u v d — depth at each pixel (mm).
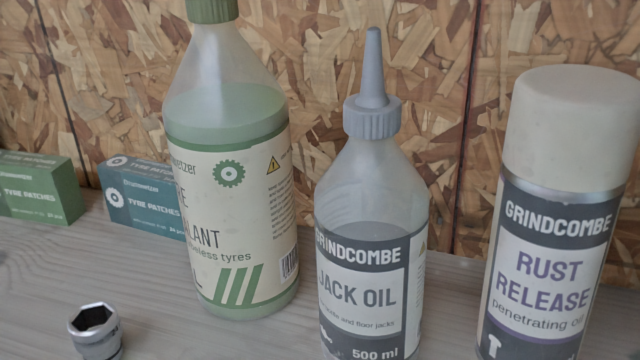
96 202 593
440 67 415
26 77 583
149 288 468
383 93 298
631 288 445
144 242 525
